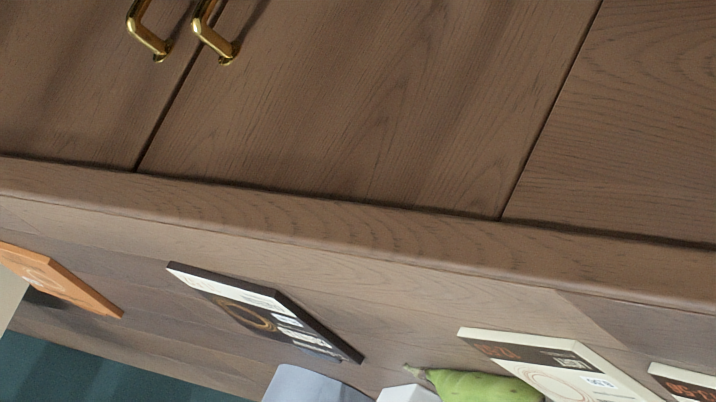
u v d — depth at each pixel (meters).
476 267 0.963
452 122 1.059
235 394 1.723
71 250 1.431
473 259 0.967
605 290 0.895
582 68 1.008
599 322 0.946
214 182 1.188
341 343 1.273
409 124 1.084
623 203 0.934
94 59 1.379
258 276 1.210
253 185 1.157
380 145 1.092
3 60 1.481
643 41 0.987
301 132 1.152
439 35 1.110
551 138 0.996
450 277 0.997
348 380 1.402
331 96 1.151
